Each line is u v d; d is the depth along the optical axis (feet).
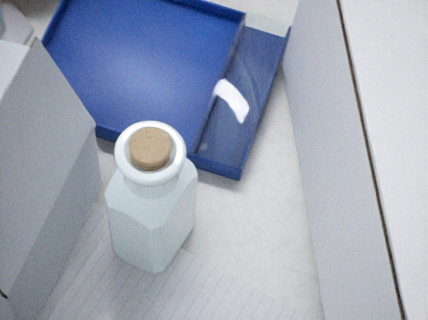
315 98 1.996
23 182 1.723
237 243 2.117
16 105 1.673
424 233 1.565
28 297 1.870
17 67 1.663
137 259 2.024
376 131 1.645
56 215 1.864
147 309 2.030
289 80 2.244
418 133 1.653
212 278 2.074
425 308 1.504
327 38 1.869
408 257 1.542
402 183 1.604
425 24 1.765
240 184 2.185
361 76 1.694
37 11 2.358
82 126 1.869
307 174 2.113
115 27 2.321
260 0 2.429
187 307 2.039
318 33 1.939
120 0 2.359
